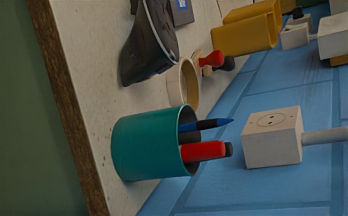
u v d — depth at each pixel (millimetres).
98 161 441
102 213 455
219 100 861
